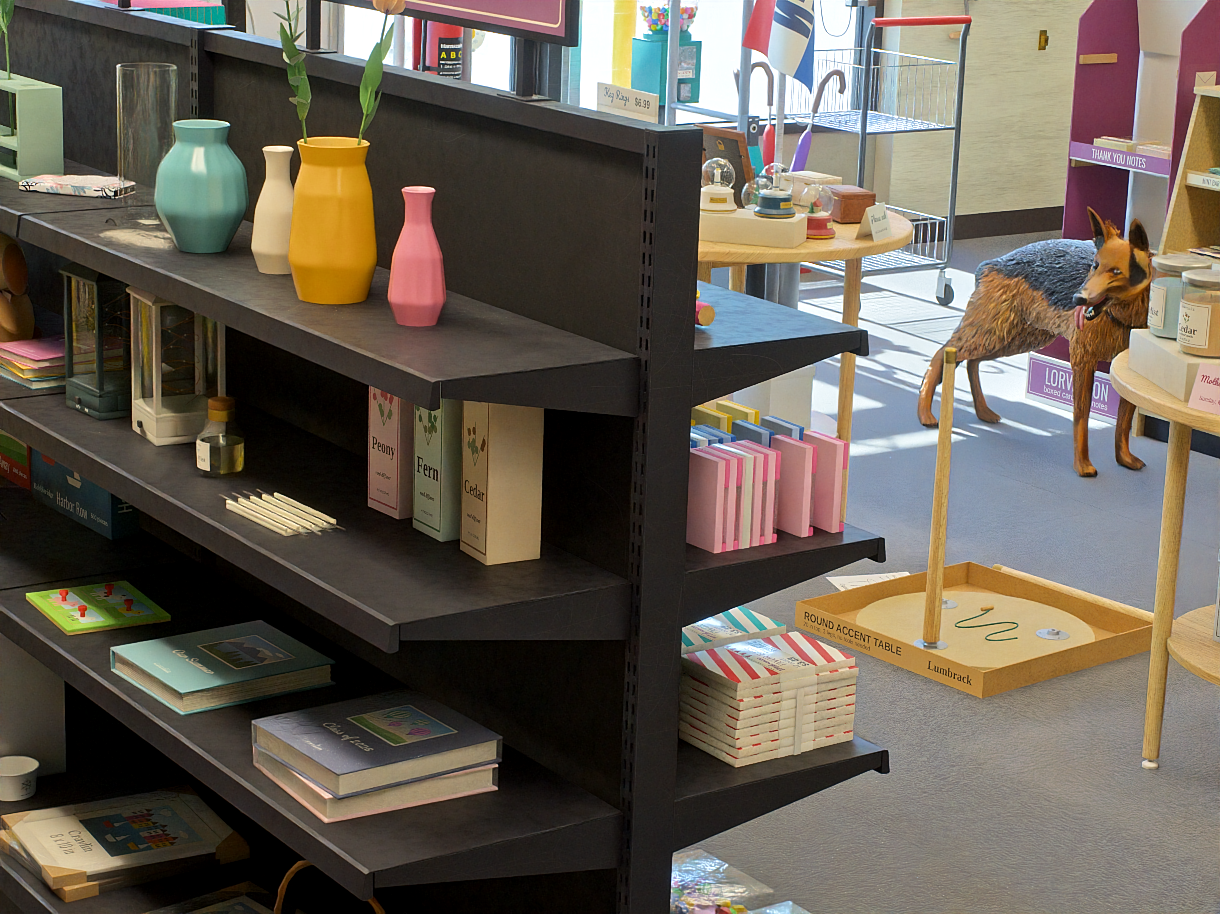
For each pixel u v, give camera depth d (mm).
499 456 3170
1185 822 4614
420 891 3751
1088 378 6851
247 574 4099
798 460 3346
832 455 3366
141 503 3502
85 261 3687
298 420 3893
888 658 5394
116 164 4328
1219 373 4372
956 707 5147
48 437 3754
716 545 3279
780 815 4583
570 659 3344
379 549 3250
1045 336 7172
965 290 9359
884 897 4262
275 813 3209
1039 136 10514
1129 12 7628
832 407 7557
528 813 3218
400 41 8123
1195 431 7189
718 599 3243
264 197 3480
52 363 4009
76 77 4422
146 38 4175
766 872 4343
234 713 3519
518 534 3210
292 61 3246
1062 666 5348
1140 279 6552
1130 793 4738
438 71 7681
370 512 3408
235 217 3617
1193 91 7279
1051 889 4315
